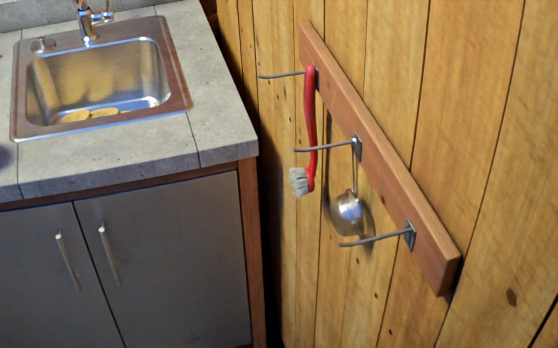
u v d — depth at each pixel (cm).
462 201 59.6
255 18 140.0
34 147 133.0
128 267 146.6
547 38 42.7
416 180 70.3
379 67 76.3
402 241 76.7
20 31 173.9
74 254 140.8
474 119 55.6
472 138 56.3
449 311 64.2
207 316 163.1
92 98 170.6
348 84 86.1
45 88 165.5
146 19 174.0
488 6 50.5
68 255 135.3
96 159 129.1
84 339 158.2
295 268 144.2
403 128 72.1
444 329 65.7
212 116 138.7
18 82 153.1
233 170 138.8
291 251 145.3
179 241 145.7
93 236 139.2
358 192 85.5
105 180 128.4
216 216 144.2
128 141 133.4
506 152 50.3
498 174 52.0
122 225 139.3
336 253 108.0
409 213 68.3
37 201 131.2
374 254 88.0
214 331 167.5
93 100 170.9
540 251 45.8
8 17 171.9
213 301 160.1
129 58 168.2
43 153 131.3
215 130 134.7
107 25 172.6
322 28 95.4
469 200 58.2
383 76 75.5
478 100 54.4
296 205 131.9
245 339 173.1
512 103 48.6
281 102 129.6
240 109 140.0
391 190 72.8
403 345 79.9
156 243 144.4
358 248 94.9
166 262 148.4
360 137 80.9
